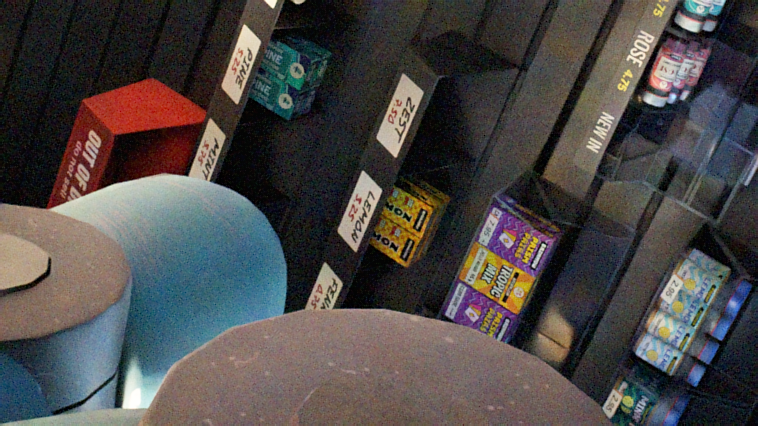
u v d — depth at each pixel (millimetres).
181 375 75
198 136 1771
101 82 2005
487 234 1620
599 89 1672
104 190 178
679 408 1605
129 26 1966
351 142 1837
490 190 1759
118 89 1887
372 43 1798
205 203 173
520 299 1629
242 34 1708
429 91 1583
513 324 1643
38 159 2082
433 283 1818
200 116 1908
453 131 1764
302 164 1873
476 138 1752
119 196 172
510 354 83
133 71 1976
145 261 159
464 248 1789
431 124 1777
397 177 1625
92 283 148
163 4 1935
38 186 2091
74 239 157
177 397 73
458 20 1739
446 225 1791
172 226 167
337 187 1858
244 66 1700
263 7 1677
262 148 1897
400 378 77
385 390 76
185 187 176
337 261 1693
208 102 1928
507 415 76
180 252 164
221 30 1899
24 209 162
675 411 1581
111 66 1992
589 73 1691
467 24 1734
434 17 1753
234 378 75
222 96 1733
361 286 1864
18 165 2102
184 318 160
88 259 153
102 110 1814
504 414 76
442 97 1763
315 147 1865
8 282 145
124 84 1987
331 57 1825
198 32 1916
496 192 1755
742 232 1623
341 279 1684
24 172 2120
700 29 1425
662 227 1666
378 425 73
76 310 143
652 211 1685
